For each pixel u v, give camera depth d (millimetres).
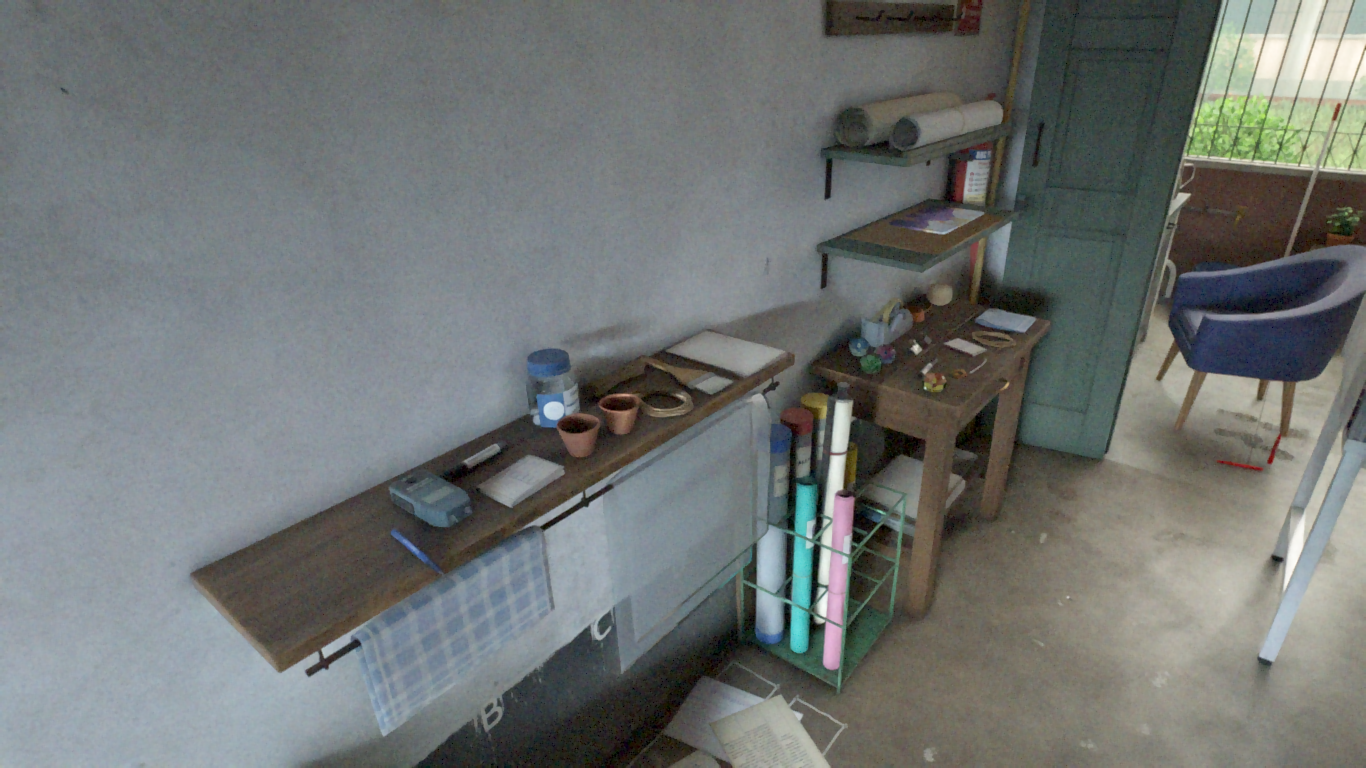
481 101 1080
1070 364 2906
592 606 1606
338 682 1150
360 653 935
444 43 1012
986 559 2470
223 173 848
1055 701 1953
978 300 3124
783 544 1960
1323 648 2117
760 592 2035
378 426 1088
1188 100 2394
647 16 1285
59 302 766
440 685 1019
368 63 941
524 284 1231
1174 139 2453
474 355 1190
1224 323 2938
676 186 1461
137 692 925
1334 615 2234
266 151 877
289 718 1100
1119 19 2385
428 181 1048
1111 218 2629
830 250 1928
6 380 750
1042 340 2914
